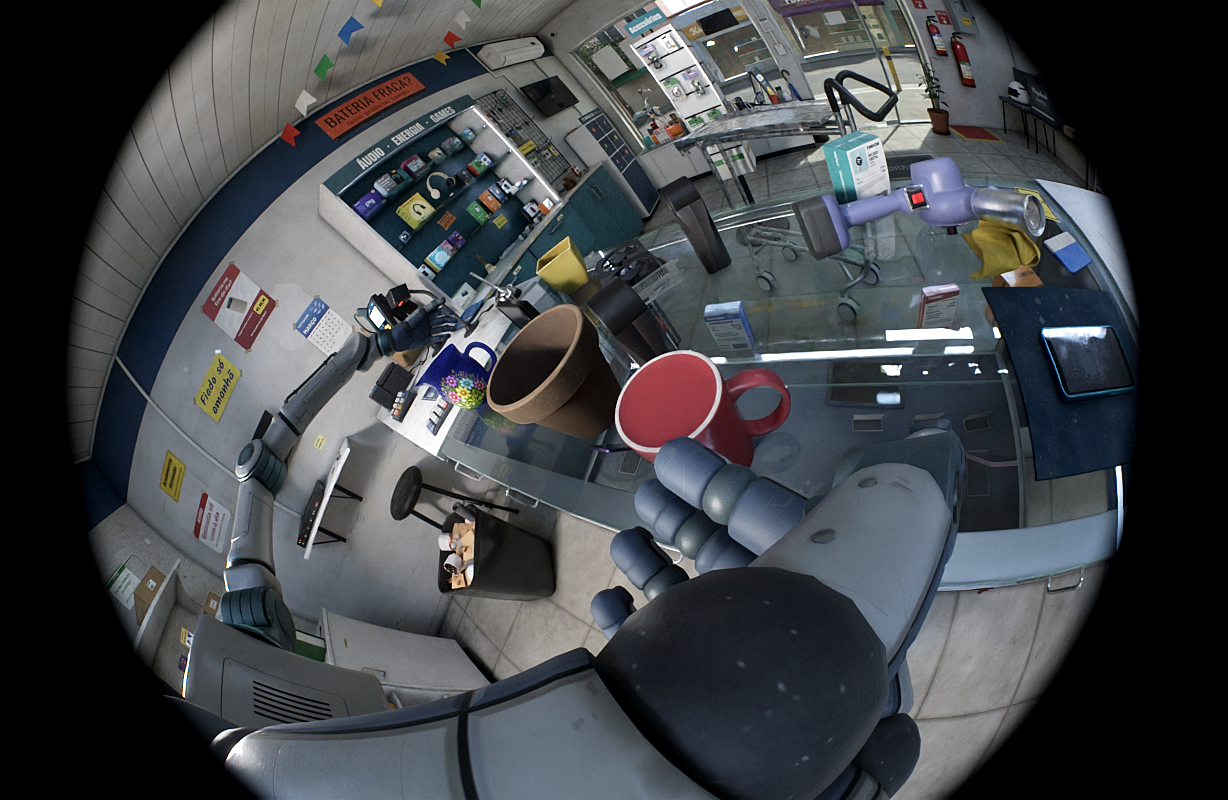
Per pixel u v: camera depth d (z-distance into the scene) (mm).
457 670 994
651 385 222
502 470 451
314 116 847
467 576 1041
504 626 1298
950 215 151
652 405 211
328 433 1213
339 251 1218
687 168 2934
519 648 1169
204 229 508
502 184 1901
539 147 2160
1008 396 273
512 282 1673
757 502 52
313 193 1021
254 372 891
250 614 126
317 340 1170
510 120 1987
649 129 4113
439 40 1151
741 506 54
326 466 1187
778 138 2172
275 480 322
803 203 243
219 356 716
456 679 915
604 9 1628
